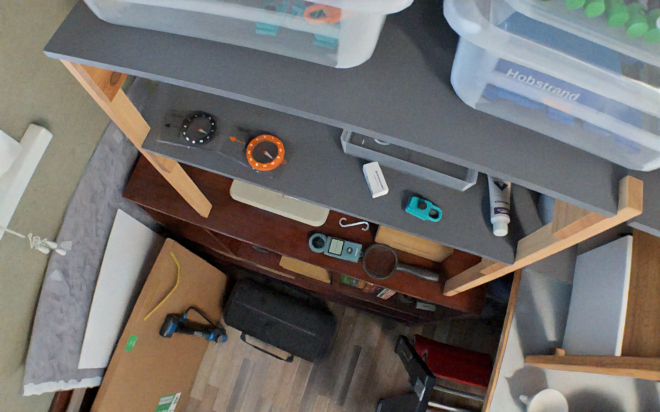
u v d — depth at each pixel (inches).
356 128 13.48
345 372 65.58
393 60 14.24
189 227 54.17
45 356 30.72
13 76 23.29
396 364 65.99
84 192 34.81
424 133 13.29
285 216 35.09
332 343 67.12
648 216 12.41
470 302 35.67
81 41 14.76
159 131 23.68
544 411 27.72
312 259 36.90
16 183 24.61
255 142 22.90
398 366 65.88
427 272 35.87
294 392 64.44
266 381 64.97
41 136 25.81
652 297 18.51
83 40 14.78
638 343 18.46
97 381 38.73
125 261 43.42
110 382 39.48
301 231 37.72
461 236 21.69
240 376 65.15
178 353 55.52
